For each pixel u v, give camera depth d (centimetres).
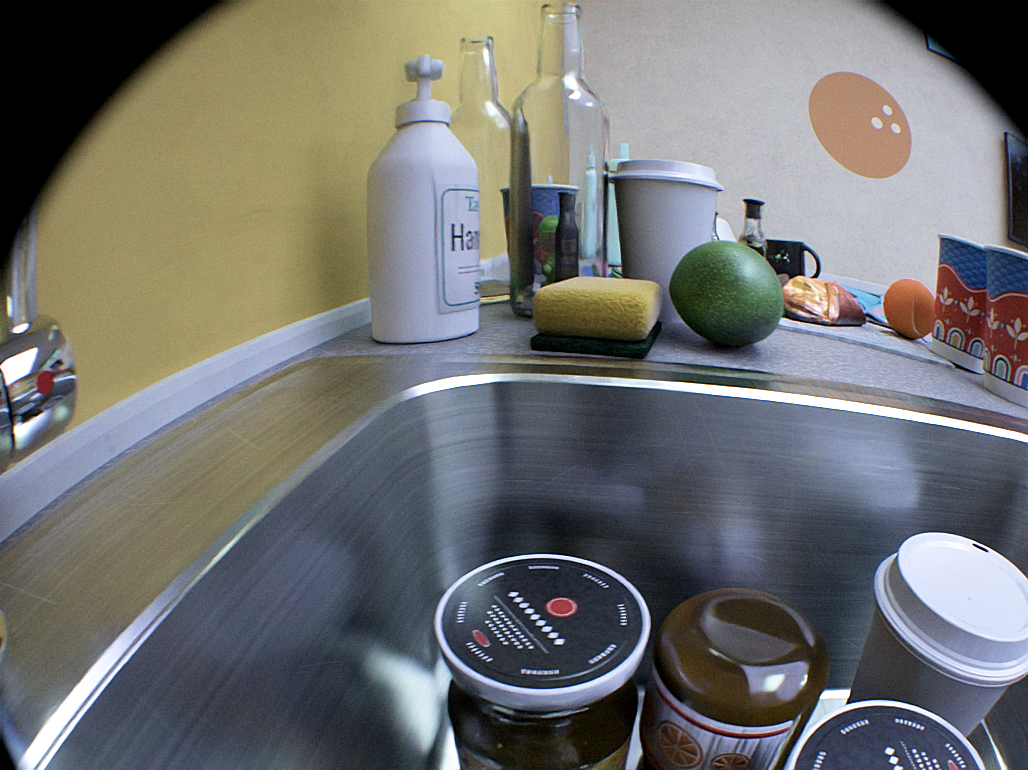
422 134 27.1
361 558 19.1
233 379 25.6
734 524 25.5
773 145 165.3
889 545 24.6
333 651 16.8
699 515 25.6
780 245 84.5
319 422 18.9
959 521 23.4
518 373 24.4
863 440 22.8
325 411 20.1
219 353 24.8
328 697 16.2
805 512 24.7
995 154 135.5
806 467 23.8
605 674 17.4
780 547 25.6
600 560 27.3
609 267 103.8
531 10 80.6
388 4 30.7
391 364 26.6
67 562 10.1
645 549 26.7
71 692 6.5
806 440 23.3
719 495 25.1
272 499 14.0
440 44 44.0
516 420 25.0
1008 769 19.7
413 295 30.7
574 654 18.2
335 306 36.9
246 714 11.9
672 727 18.7
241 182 22.9
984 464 21.9
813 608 26.7
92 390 16.0
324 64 26.3
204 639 10.6
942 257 35.0
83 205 12.6
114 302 16.3
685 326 39.0
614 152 178.2
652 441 24.5
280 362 30.0
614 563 27.3
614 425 24.5
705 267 28.9
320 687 15.8
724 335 30.5
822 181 168.0
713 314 29.5
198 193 19.8
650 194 34.8
